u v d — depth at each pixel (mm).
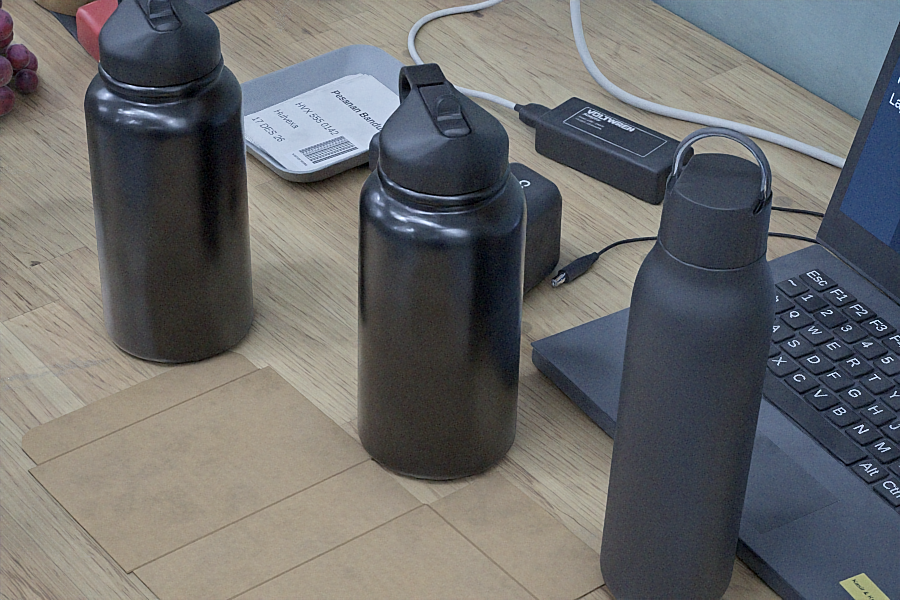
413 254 1215
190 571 1238
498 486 1299
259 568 1241
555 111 1582
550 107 1641
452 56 1698
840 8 1614
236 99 1323
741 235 1076
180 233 1332
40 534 1263
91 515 1274
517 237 1234
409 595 1225
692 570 1185
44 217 1517
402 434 1285
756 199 1079
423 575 1238
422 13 1751
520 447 1330
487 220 1216
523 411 1357
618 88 1633
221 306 1373
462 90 1642
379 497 1290
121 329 1382
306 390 1371
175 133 1296
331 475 1305
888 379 1361
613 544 1199
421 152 1197
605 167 1550
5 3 1756
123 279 1358
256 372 1381
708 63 1695
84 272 1467
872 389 1349
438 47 1709
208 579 1233
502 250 1226
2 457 1316
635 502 1170
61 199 1535
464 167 1197
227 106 1314
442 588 1230
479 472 1311
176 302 1358
